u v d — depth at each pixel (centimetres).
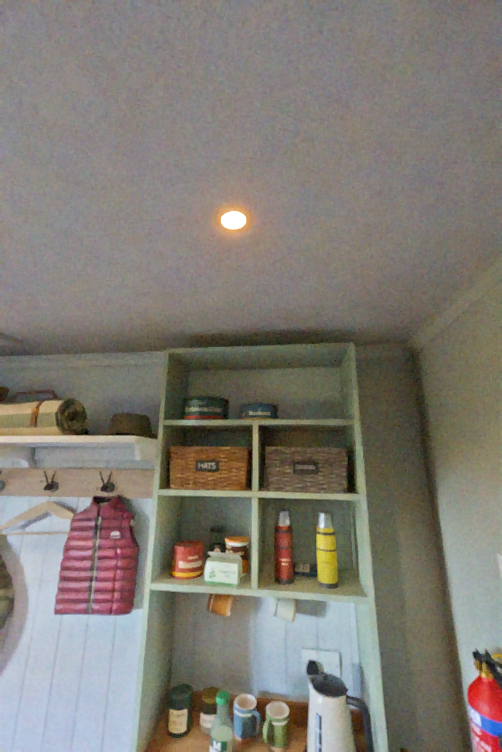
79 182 68.3
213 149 60.6
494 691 90.2
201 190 69.6
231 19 43.3
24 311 127.8
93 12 42.9
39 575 154.8
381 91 51.2
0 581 149.4
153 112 54.5
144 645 115.9
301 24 43.7
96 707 138.4
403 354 157.9
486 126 56.4
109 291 111.6
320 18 43.1
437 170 64.6
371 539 141.1
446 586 129.7
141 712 112.7
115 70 48.9
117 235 83.9
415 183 67.5
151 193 70.6
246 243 86.1
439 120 55.4
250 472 139.0
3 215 77.9
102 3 42.1
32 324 140.0
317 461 125.8
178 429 152.8
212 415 138.5
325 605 136.3
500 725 86.6
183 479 130.4
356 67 48.2
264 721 128.1
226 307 122.0
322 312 125.2
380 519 142.5
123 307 123.1
